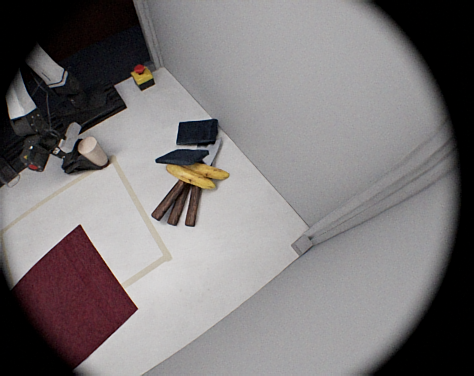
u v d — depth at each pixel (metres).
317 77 0.301
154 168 0.673
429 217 0.142
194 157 0.565
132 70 2.086
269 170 0.604
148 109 0.785
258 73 0.411
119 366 0.442
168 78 0.860
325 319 0.136
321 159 0.396
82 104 0.711
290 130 0.428
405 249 0.134
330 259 0.280
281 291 0.324
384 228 0.214
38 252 0.559
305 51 0.291
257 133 0.547
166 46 0.739
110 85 0.796
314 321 0.146
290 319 0.185
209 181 0.594
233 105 0.573
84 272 0.534
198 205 0.617
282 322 0.193
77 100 0.688
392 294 0.101
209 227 0.589
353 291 0.143
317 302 0.176
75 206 0.621
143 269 0.543
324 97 0.312
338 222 0.404
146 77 0.795
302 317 0.170
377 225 0.246
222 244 0.569
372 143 0.283
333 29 0.236
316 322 0.142
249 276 0.533
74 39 2.192
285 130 0.442
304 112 0.366
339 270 0.210
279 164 0.539
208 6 0.409
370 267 0.157
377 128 0.263
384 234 0.198
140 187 0.645
